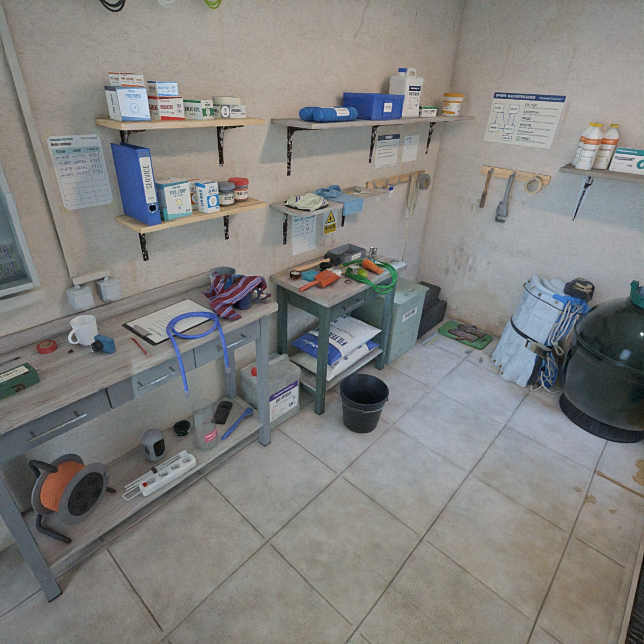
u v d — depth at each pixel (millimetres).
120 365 1420
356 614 1589
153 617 1555
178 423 2137
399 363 3042
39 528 1628
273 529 1875
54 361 1423
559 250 2904
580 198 2699
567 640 1545
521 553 1829
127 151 1400
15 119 1250
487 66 2805
